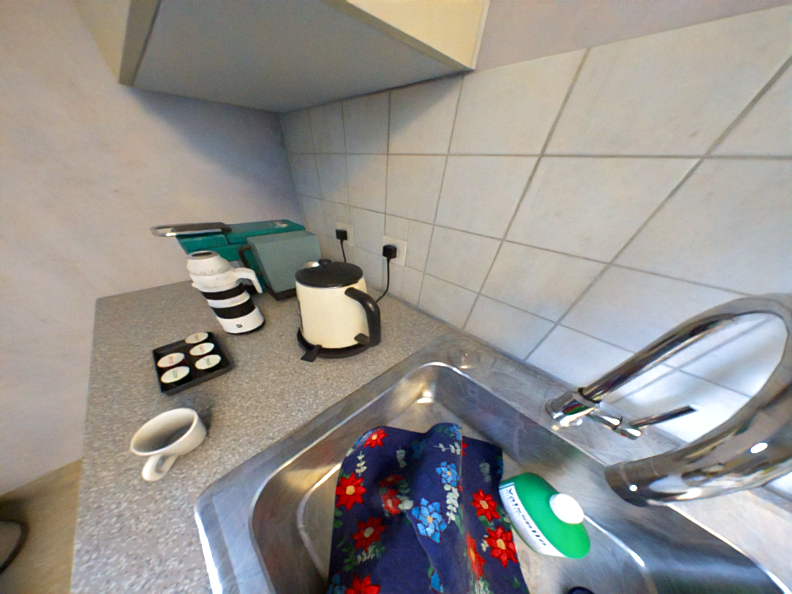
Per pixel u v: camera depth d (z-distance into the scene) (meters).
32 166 0.468
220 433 0.332
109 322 0.537
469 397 0.462
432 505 0.321
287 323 0.565
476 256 0.443
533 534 0.317
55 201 0.509
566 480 0.378
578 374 0.415
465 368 0.461
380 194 0.539
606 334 0.353
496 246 0.406
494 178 0.356
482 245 0.423
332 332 0.431
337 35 0.244
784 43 0.174
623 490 0.145
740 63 0.188
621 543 0.351
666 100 0.220
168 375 0.384
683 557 0.294
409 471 0.398
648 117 0.232
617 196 0.274
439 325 0.587
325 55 0.290
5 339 0.576
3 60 0.395
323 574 0.311
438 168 0.410
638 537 0.330
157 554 0.229
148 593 0.208
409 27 0.232
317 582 0.292
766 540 0.258
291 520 0.342
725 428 0.111
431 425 0.500
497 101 0.308
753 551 0.249
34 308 0.578
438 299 0.576
